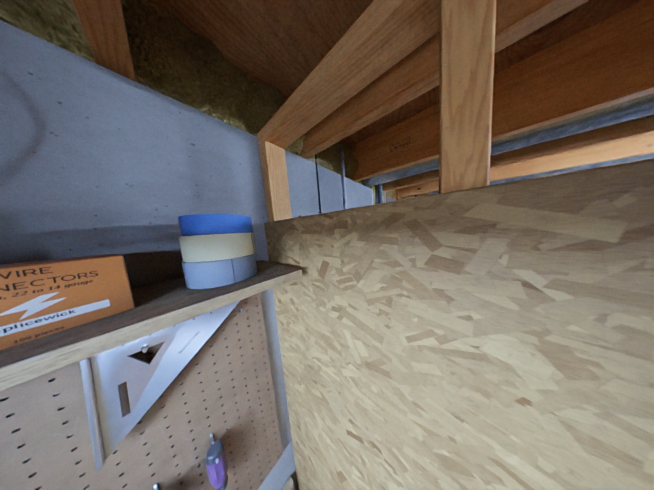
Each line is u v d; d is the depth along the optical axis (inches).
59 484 7.15
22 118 6.92
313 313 12.33
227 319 12.67
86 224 8.17
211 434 11.78
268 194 15.59
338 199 27.53
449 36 5.35
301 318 13.68
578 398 4.29
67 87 7.74
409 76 11.27
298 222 12.02
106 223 8.65
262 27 12.76
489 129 5.06
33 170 7.11
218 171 12.92
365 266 8.42
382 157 28.01
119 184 8.99
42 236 7.28
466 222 5.37
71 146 7.83
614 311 3.76
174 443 10.20
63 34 7.76
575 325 4.16
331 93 10.11
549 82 15.71
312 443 15.56
